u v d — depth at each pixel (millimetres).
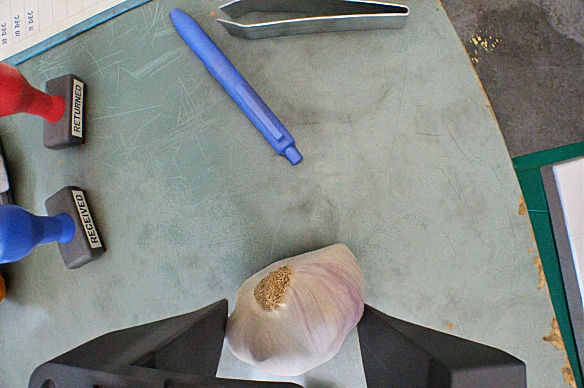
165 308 161
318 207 156
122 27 177
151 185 166
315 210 156
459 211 148
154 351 61
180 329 79
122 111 172
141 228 165
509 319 140
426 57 155
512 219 144
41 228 127
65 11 181
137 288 163
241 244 159
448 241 147
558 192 167
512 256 142
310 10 161
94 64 177
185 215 163
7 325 173
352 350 148
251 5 161
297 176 158
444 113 152
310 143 158
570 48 868
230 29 160
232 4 155
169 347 69
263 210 159
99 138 173
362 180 154
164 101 169
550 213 177
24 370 169
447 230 148
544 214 186
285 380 151
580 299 161
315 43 162
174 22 162
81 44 180
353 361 148
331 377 148
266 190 159
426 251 148
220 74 154
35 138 179
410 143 153
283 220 157
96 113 174
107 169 170
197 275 160
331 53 160
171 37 172
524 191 203
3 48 185
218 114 165
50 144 158
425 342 70
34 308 171
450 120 151
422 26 156
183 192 164
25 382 168
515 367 51
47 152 177
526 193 201
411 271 148
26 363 169
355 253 152
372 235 152
